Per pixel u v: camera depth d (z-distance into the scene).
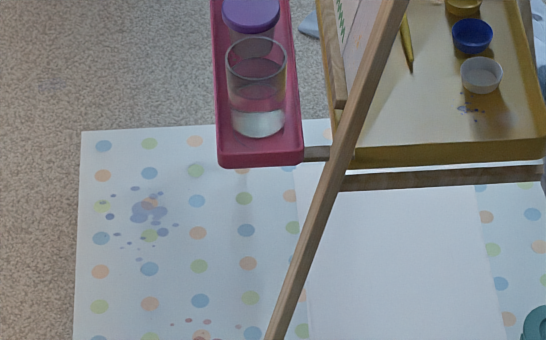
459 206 2.224
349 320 2.076
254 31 1.658
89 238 2.188
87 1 2.570
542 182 1.417
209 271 2.143
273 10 1.670
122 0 2.571
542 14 2.527
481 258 2.153
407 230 2.192
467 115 1.718
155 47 2.485
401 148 1.635
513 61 1.782
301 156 1.585
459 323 2.071
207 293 2.114
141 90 2.412
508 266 2.145
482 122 1.710
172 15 2.542
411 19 1.837
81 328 2.072
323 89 2.410
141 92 2.408
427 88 1.750
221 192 2.251
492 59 1.785
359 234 2.187
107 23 2.529
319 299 2.102
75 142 2.330
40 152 2.315
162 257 2.162
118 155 2.307
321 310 2.088
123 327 2.073
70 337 2.063
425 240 2.178
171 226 2.204
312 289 2.115
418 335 2.057
